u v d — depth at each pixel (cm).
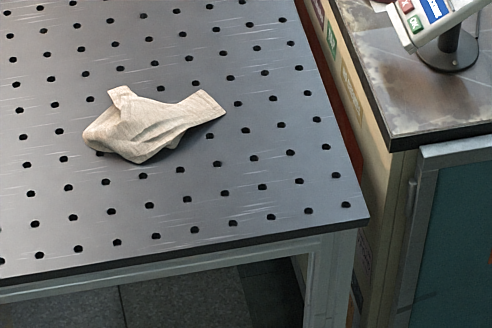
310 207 164.6
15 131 172.9
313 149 171.0
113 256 159.3
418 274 187.9
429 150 166.2
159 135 169.7
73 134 172.6
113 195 165.7
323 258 170.2
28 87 178.3
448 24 165.8
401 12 170.2
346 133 191.4
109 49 183.3
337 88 192.5
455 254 186.0
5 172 168.1
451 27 166.4
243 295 260.1
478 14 179.6
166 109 173.1
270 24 186.8
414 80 171.7
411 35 167.4
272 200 165.3
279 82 179.1
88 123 173.9
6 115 174.8
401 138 165.4
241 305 258.5
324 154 170.4
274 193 166.0
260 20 187.3
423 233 178.6
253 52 183.0
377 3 181.6
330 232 164.4
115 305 258.3
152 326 255.0
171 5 189.4
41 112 175.2
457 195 174.9
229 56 182.4
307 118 174.7
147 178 167.6
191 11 188.5
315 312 180.0
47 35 185.2
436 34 166.8
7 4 189.6
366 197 185.8
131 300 259.1
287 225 162.6
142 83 178.8
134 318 256.2
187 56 182.6
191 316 256.7
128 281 164.8
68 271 158.7
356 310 204.5
